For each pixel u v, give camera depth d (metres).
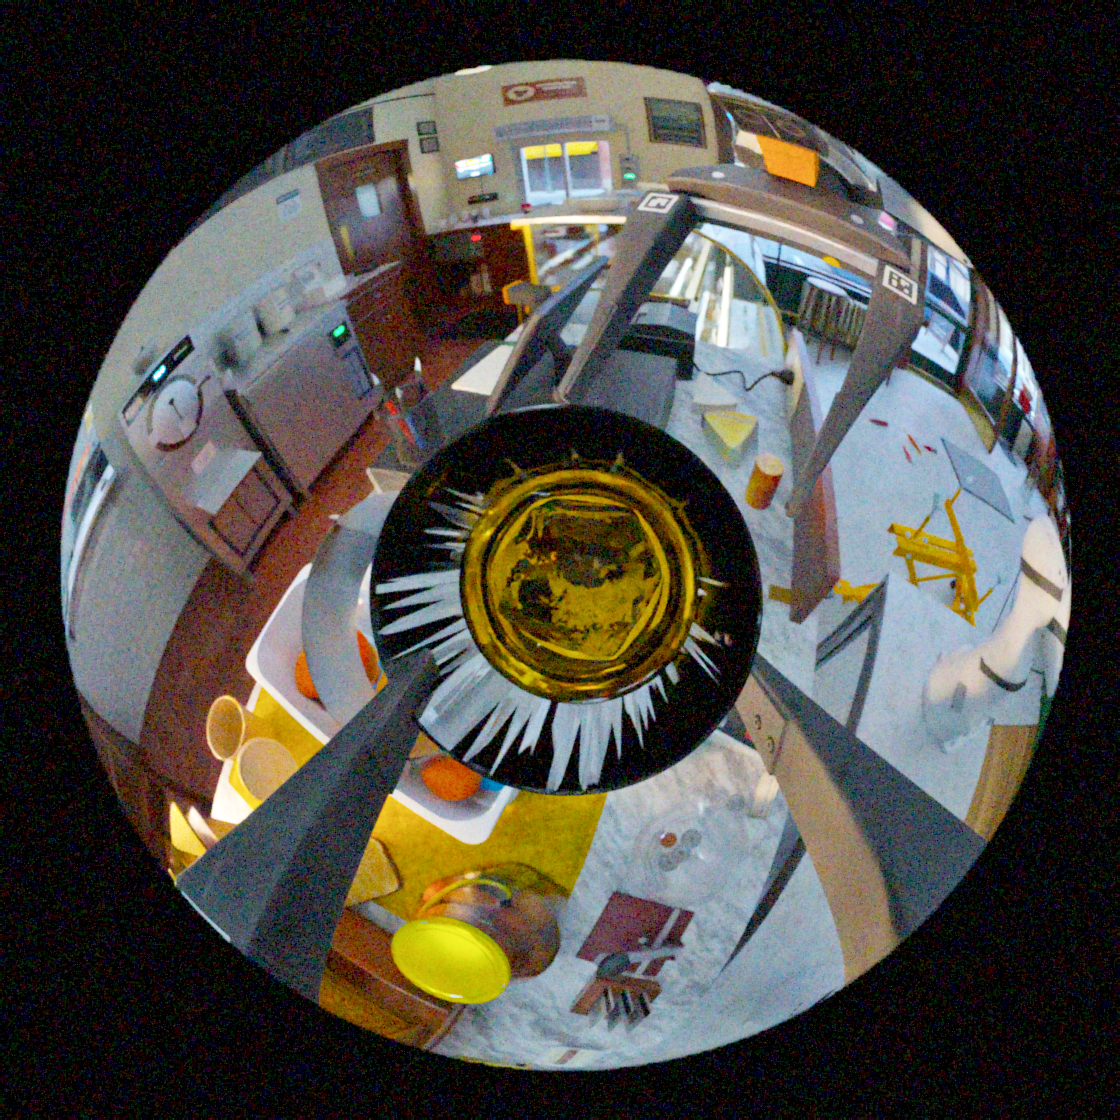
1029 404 1.155
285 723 0.465
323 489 2.108
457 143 2.073
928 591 1.418
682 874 0.345
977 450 1.976
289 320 1.713
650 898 0.333
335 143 1.055
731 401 0.718
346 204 1.799
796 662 0.468
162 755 1.184
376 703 0.080
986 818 0.608
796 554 0.533
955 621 0.494
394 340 2.339
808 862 0.353
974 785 0.309
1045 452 1.236
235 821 0.369
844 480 1.826
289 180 1.065
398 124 1.408
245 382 1.321
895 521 1.656
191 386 1.036
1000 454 1.968
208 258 0.959
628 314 0.143
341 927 0.258
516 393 0.642
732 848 0.354
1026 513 1.572
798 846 0.396
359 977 0.176
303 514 2.015
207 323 1.308
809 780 0.052
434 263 3.062
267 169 0.672
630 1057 0.136
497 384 0.458
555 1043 0.186
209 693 1.430
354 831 0.055
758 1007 0.194
